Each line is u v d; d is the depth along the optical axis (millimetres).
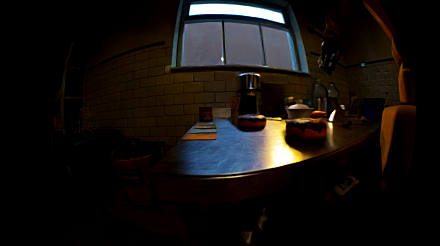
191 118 847
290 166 134
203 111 607
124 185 411
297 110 300
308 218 504
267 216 514
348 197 475
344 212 364
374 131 168
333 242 105
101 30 639
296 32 907
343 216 337
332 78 925
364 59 575
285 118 582
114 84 757
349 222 120
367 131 179
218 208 783
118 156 515
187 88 825
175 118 837
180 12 815
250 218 612
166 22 748
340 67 928
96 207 297
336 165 145
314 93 916
